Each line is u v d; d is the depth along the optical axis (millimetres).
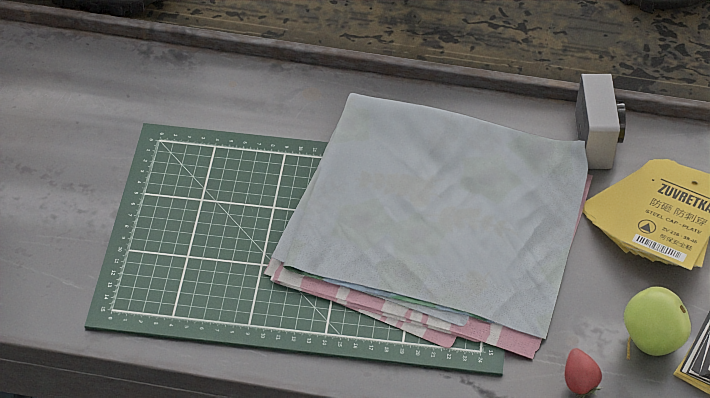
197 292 1055
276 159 1131
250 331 1036
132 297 1052
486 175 1113
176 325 1038
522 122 1161
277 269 1062
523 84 1173
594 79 1129
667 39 1219
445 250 1070
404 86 1183
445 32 1220
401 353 1026
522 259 1070
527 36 1219
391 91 1180
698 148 1147
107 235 1089
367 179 1109
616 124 1102
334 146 1119
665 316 1002
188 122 1157
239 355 1027
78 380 1049
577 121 1153
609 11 1238
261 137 1144
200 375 1018
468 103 1173
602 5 1242
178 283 1060
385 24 1225
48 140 1144
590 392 997
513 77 1174
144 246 1079
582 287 1066
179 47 1206
